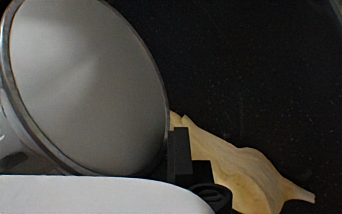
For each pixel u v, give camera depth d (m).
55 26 0.150
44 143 0.129
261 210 0.274
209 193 0.128
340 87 0.269
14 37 0.135
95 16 0.167
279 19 0.259
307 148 0.294
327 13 0.251
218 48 0.276
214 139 0.299
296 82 0.275
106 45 0.165
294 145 0.296
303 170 0.303
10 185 0.099
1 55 0.129
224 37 0.272
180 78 0.292
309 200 0.295
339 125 0.281
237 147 0.307
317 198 0.311
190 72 0.288
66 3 0.158
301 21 0.256
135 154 0.155
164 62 0.290
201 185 0.131
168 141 0.158
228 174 0.283
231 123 0.299
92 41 0.160
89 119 0.145
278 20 0.259
